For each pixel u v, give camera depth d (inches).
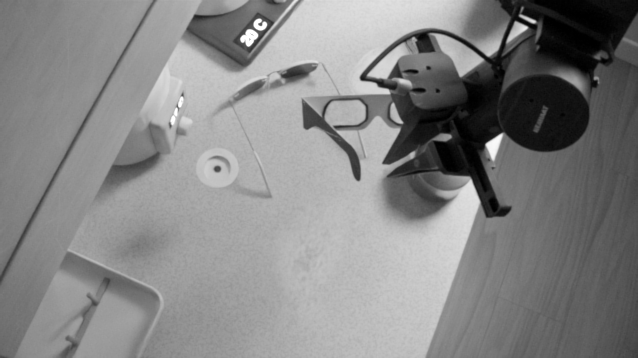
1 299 12.39
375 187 36.53
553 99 19.05
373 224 35.90
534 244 73.96
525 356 70.12
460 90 21.24
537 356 70.20
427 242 35.81
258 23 38.07
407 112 21.01
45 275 14.13
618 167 77.58
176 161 36.17
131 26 13.65
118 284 33.78
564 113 19.27
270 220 35.57
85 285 33.64
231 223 35.37
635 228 75.41
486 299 71.72
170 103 32.93
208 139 36.68
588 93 19.27
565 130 19.47
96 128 13.79
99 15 12.04
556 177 76.59
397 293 34.87
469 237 73.68
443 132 24.40
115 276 33.82
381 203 36.28
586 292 72.70
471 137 23.36
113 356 32.69
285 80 38.07
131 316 33.35
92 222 34.84
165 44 15.76
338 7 39.76
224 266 34.66
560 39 19.53
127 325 33.20
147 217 35.14
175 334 33.44
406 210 36.26
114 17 12.69
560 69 18.95
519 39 21.42
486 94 22.39
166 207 35.37
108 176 35.65
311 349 33.70
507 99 19.50
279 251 35.10
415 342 34.17
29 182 11.97
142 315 33.41
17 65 10.01
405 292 34.92
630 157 78.11
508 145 77.36
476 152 23.81
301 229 35.54
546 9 19.81
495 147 37.76
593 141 78.36
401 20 39.80
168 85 32.89
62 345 32.65
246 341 33.59
